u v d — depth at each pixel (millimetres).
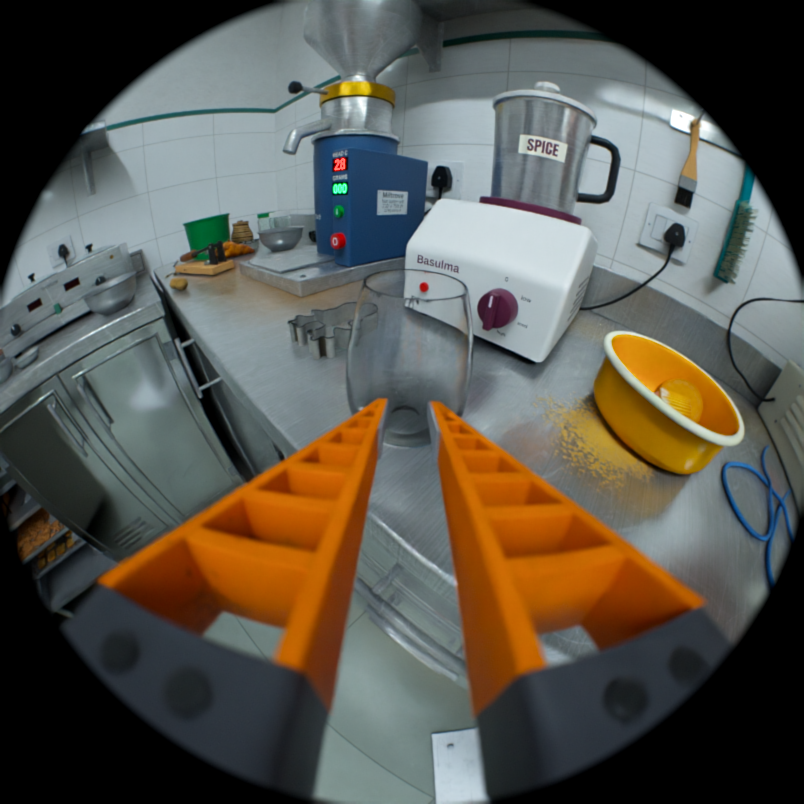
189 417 666
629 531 147
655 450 175
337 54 287
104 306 392
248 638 625
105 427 433
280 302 418
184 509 749
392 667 618
